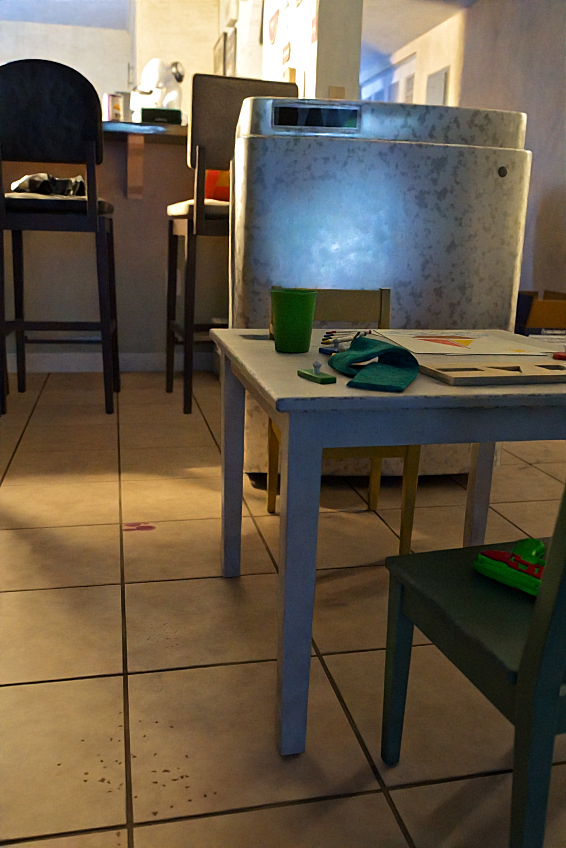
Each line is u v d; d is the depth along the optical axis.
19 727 0.987
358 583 1.437
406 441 0.885
